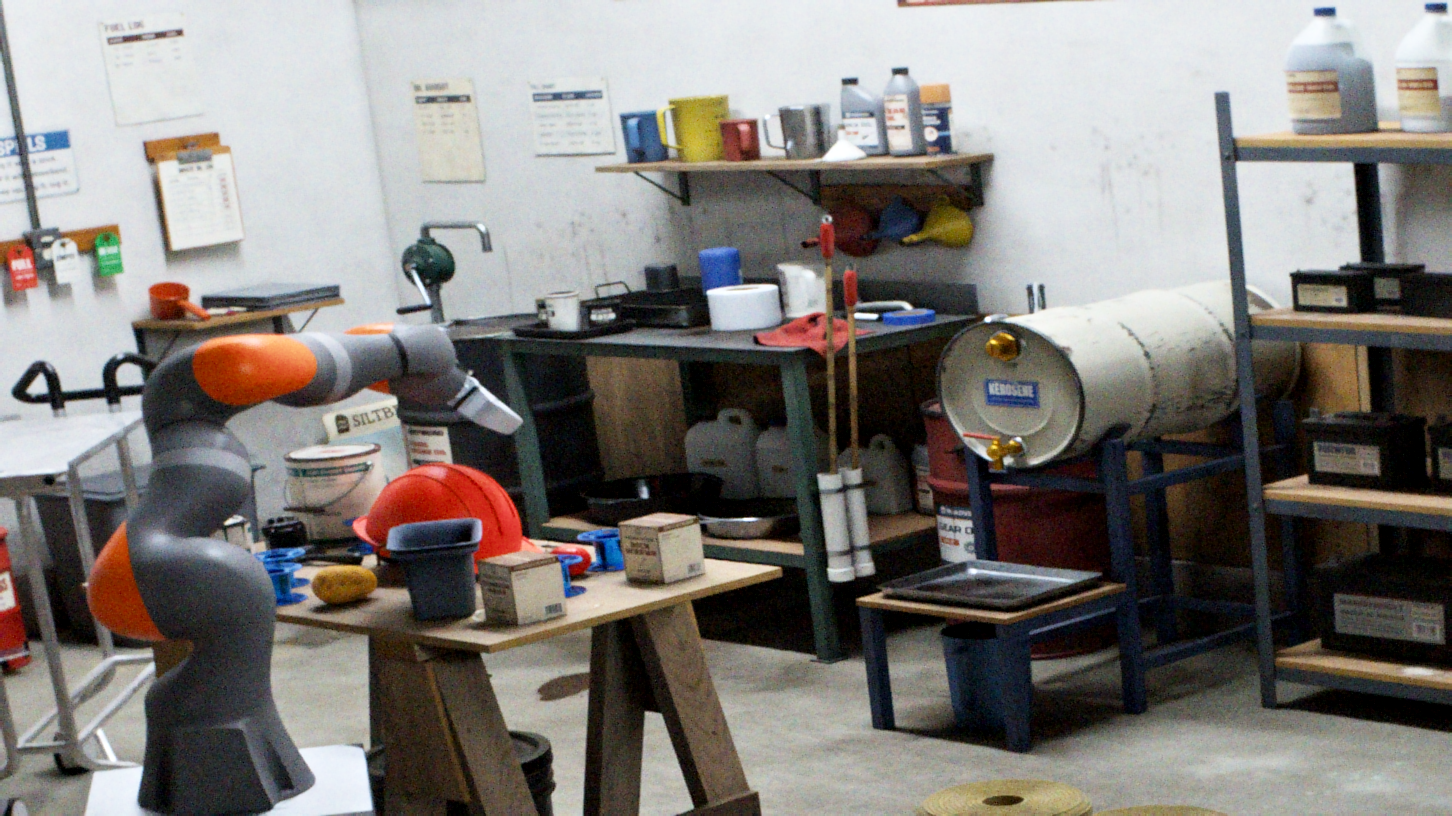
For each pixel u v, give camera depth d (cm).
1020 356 568.7
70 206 732.1
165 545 394.2
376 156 792.1
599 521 698.0
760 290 661.8
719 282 685.8
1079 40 615.3
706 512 680.0
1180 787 540.0
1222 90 595.5
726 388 730.8
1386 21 561.8
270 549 490.1
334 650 704.4
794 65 674.3
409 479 462.4
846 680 637.0
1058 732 583.1
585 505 736.9
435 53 759.2
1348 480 566.1
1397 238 581.0
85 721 654.2
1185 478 586.5
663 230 725.9
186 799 397.0
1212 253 614.2
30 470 518.6
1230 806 526.1
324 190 783.5
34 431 569.0
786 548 654.2
